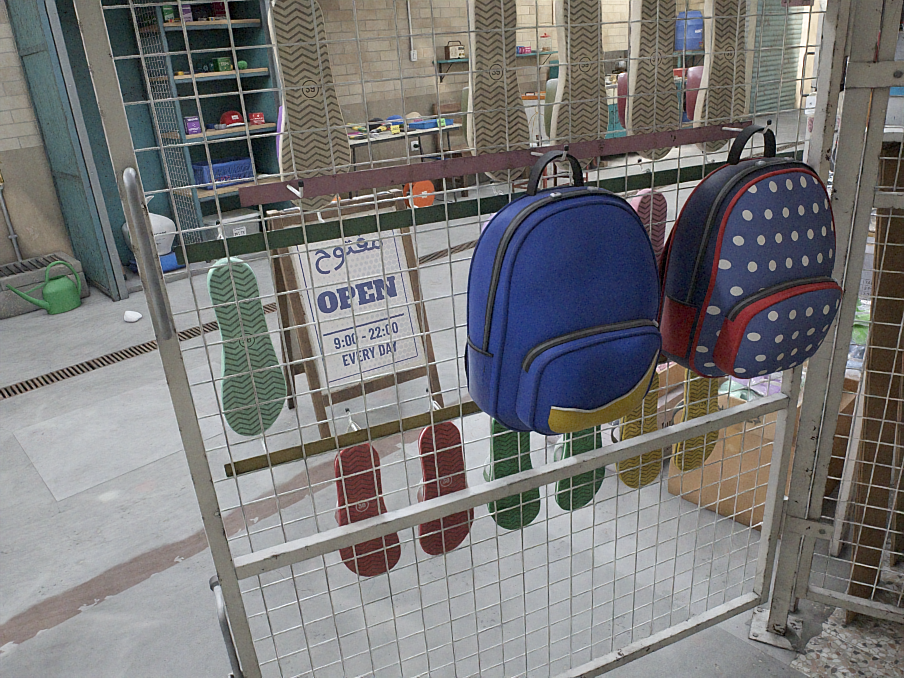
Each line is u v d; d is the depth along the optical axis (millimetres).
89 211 4126
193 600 1828
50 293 4155
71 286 4248
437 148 6693
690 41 8746
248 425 967
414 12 6200
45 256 4631
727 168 1007
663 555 1860
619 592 1747
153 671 1614
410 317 2593
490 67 923
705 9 1040
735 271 984
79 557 2025
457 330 3477
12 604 1855
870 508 1537
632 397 928
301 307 2385
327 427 2468
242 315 909
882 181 1258
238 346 920
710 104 1078
